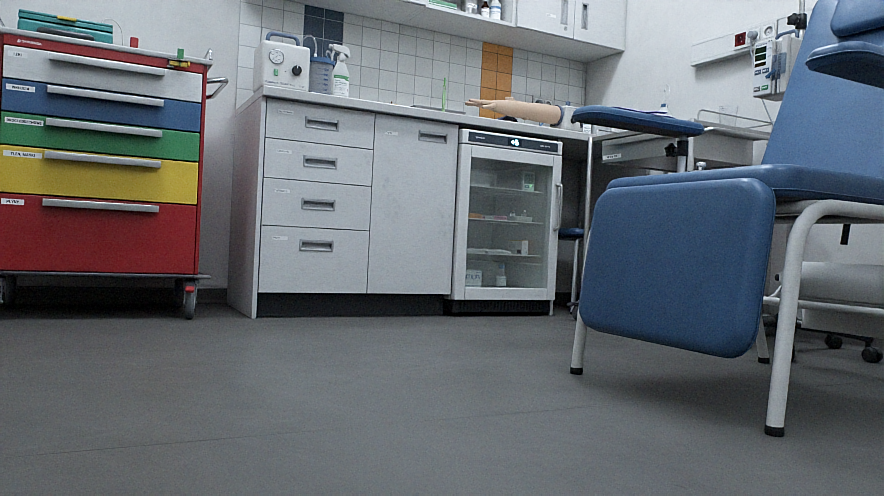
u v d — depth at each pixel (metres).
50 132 2.258
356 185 2.900
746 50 2.944
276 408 1.256
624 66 3.709
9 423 1.081
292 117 2.625
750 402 1.506
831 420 1.372
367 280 2.790
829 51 1.182
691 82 3.278
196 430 1.093
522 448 1.080
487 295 3.024
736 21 3.056
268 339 2.081
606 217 1.643
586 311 1.648
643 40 3.584
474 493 0.875
